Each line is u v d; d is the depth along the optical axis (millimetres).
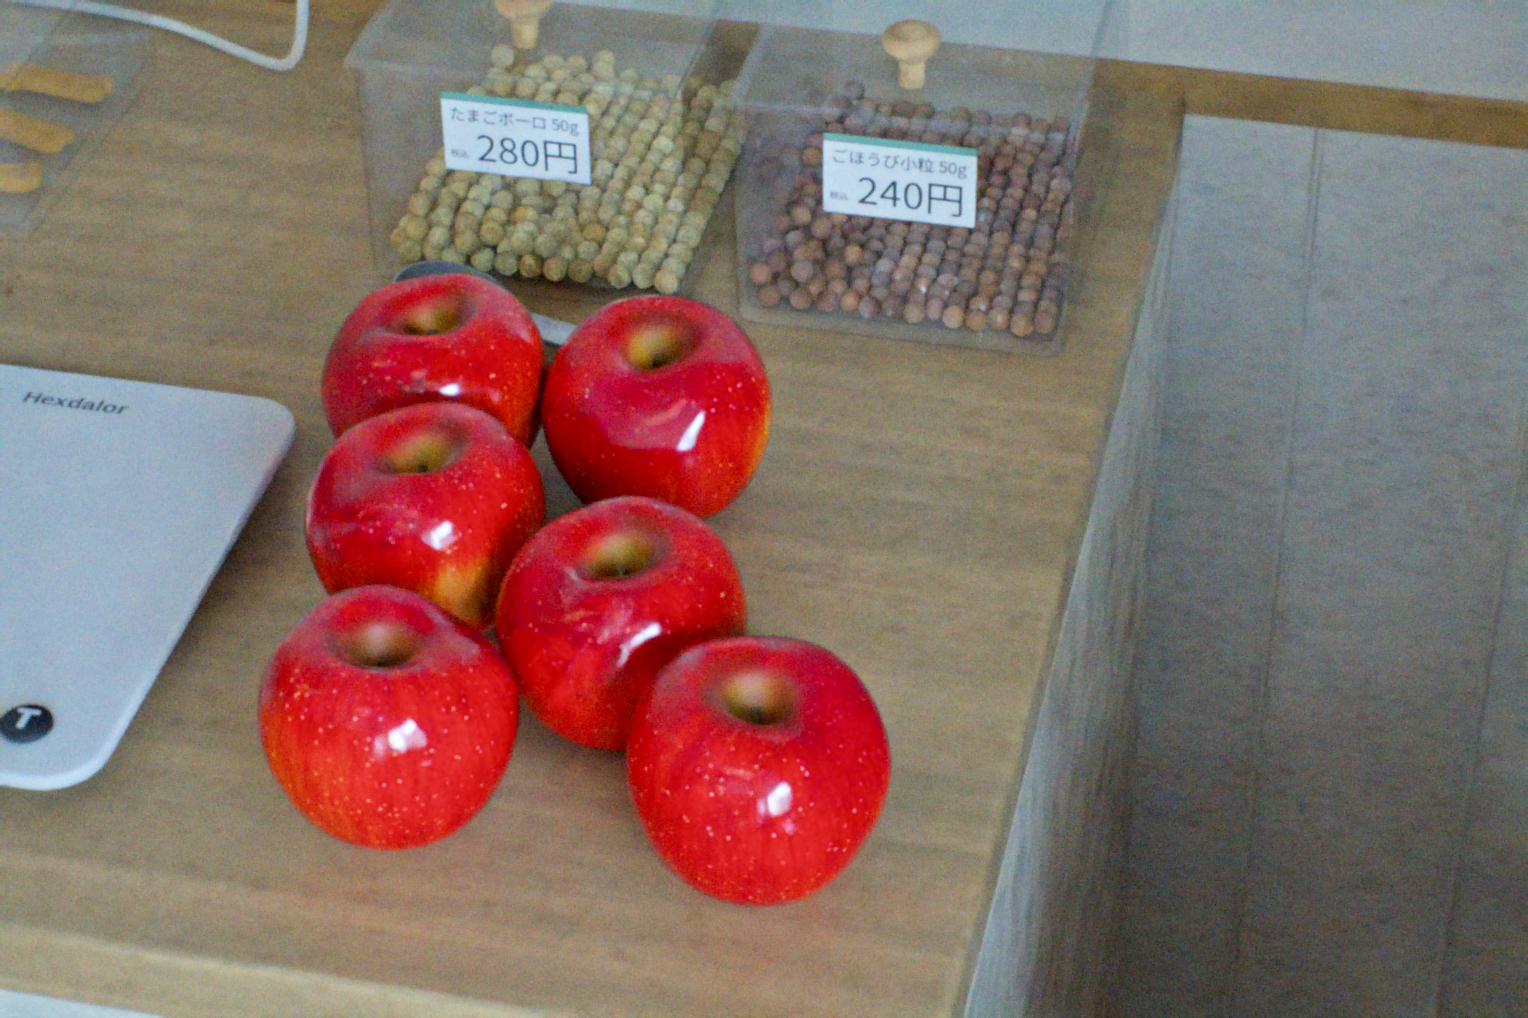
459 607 1112
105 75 1444
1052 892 1296
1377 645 1599
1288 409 1532
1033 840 1190
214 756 1100
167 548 1161
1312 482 1552
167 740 1106
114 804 1081
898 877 1050
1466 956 1704
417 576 1100
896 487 1216
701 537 1076
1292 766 1656
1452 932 1696
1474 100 1416
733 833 997
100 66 1474
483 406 1169
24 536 1168
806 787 996
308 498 1130
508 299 1191
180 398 1235
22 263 1344
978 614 1156
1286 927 1720
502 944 1028
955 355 1285
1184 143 1461
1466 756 1627
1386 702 1619
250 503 1183
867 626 1152
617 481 1159
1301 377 1519
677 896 1044
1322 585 1586
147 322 1309
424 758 1018
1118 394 1300
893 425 1248
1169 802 1688
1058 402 1259
